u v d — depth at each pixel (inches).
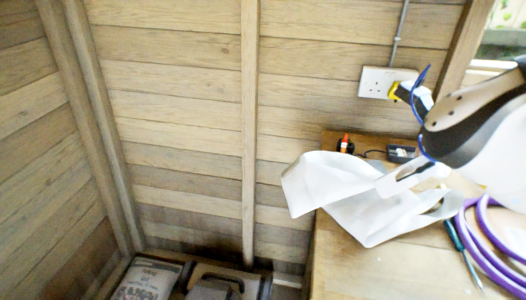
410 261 22.72
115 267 58.61
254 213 50.94
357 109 38.41
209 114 43.19
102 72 43.04
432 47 33.03
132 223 57.07
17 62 34.44
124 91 44.02
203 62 39.23
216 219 54.39
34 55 36.37
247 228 51.40
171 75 41.12
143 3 36.77
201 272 53.41
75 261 47.71
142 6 36.98
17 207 36.75
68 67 39.53
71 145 43.88
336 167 29.62
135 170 52.03
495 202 27.64
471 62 32.98
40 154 38.94
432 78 34.70
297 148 43.23
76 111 43.15
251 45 35.07
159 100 43.63
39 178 39.26
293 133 42.09
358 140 36.87
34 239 39.72
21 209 37.29
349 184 25.15
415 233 24.98
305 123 40.93
